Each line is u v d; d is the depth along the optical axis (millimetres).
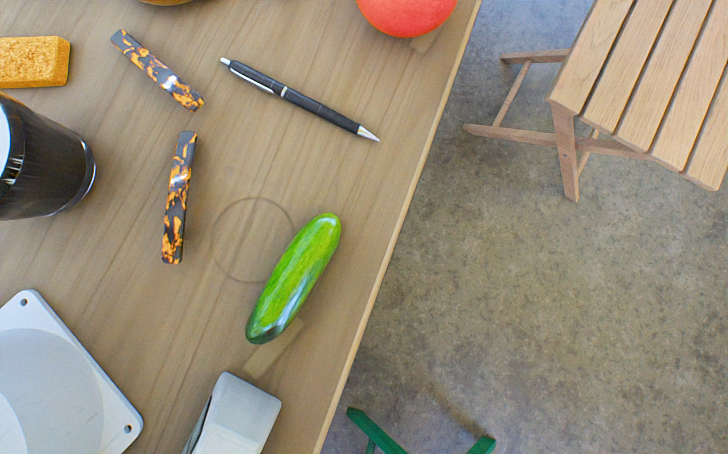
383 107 333
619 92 627
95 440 268
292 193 317
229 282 303
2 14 342
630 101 630
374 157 325
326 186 319
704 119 631
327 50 342
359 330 298
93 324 294
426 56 343
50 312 291
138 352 291
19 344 259
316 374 291
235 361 292
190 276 303
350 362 294
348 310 301
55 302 297
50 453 226
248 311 299
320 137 327
